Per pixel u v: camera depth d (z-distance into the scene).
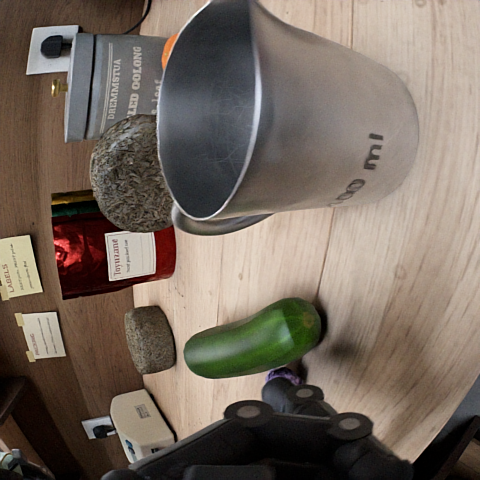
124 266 0.367
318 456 0.079
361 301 0.171
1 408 0.440
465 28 0.089
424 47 0.112
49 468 0.656
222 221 0.172
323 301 0.197
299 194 0.109
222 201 0.140
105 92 0.297
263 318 0.188
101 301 0.616
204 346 0.244
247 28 0.116
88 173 0.522
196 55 0.130
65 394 0.627
